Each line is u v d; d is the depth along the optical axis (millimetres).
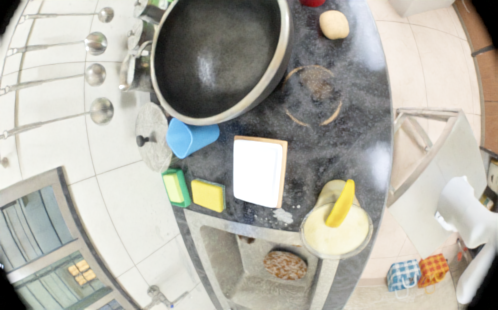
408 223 338
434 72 518
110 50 314
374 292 828
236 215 401
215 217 436
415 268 657
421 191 307
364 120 230
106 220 320
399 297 591
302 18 231
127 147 400
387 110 206
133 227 393
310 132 279
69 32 176
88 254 300
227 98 306
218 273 550
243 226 395
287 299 520
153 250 440
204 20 266
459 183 196
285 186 324
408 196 334
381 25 638
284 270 595
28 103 121
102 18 211
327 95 251
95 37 215
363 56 204
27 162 130
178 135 329
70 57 208
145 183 450
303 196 310
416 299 457
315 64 247
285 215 338
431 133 635
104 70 256
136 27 295
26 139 127
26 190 159
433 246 272
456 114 206
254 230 382
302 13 228
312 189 299
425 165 301
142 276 377
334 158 269
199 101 301
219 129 365
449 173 240
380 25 642
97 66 235
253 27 264
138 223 411
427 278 547
